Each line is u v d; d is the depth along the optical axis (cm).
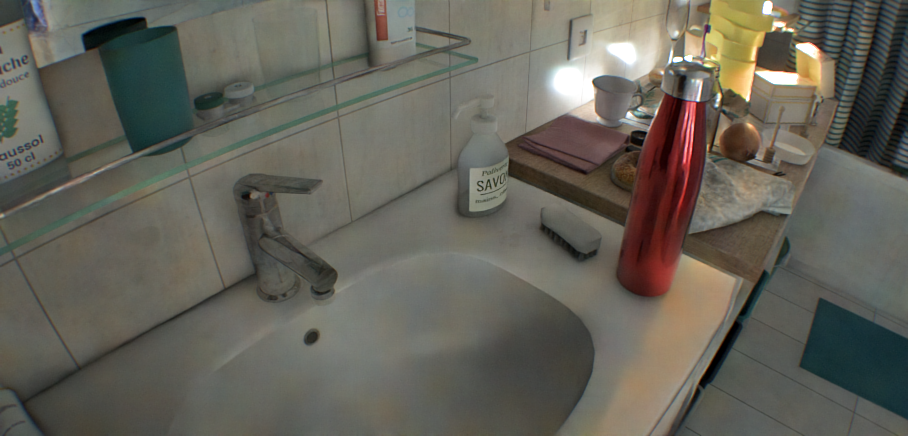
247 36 49.4
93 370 46.9
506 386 63.2
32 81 29.4
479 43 76.4
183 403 45.0
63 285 43.4
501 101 86.1
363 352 64.5
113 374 46.7
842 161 157.2
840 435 125.3
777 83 94.8
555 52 92.5
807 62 112.3
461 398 62.4
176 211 50.9
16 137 29.5
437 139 78.0
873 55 148.9
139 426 41.9
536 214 71.7
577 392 54.3
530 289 60.5
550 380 60.7
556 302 58.1
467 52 75.2
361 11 58.7
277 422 56.3
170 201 50.0
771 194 70.3
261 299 57.3
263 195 50.2
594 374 48.5
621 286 59.0
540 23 85.6
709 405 140.1
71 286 44.2
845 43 156.2
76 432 40.3
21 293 40.1
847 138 167.8
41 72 35.4
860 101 158.7
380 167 71.5
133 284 49.7
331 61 58.6
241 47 49.5
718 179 73.1
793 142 91.8
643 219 51.8
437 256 65.3
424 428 58.9
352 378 63.2
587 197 77.5
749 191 71.4
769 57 221.6
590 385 47.4
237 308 55.9
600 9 98.6
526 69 87.9
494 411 60.6
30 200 29.2
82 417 41.8
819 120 105.2
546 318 59.9
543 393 60.9
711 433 132.0
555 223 64.8
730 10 106.0
